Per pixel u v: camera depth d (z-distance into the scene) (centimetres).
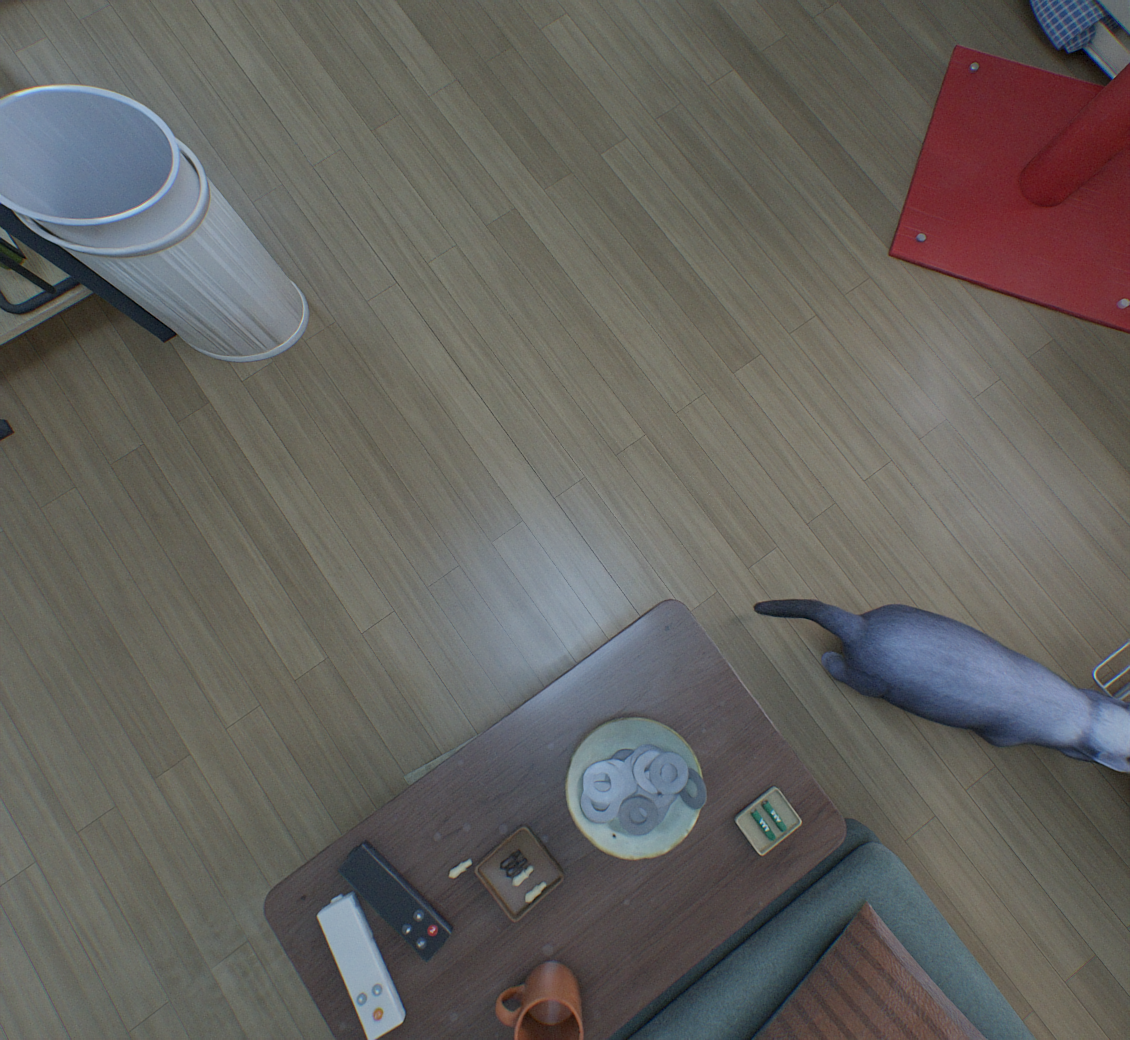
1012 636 125.0
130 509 125.8
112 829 116.2
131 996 111.9
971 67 143.4
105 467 127.1
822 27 147.1
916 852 118.1
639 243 137.3
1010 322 136.0
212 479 127.1
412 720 120.3
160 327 127.7
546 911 87.7
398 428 129.6
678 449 130.0
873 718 121.9
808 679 122.9
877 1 148.5
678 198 139.3
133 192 109.2
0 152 92.7
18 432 128.0
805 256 137.6
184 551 124.7
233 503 126.4
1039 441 131.7
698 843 89.5
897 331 135.1
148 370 130.6
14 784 117.2
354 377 131.2
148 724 119.3
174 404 129.5
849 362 133.8
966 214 138.5
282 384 130.7
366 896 85.7
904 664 98.5
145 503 126.1
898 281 137.0
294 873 87.9
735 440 130.5
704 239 137.8
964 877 117.6
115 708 119.6
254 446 128.4
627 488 128.4
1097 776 121.0
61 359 130.6
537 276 135.6
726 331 134.4
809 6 148.0
